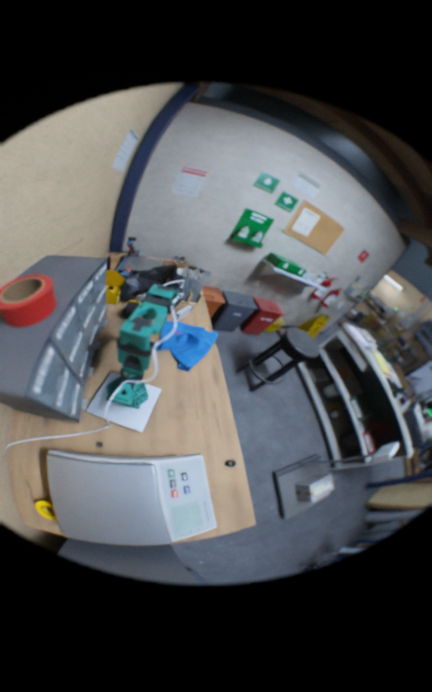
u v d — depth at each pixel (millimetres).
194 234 1311
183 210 1101
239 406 1428
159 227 1209
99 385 409
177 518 161
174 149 587
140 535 92
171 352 570
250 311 1831
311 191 912
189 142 536
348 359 1756
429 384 2206
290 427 1382
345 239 1341
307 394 1766
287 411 1519
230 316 1876
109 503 140
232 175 840
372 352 1215
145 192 907
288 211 1127
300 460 1113
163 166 722
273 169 764
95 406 351
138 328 279
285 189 932
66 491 125
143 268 815
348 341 1373
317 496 631
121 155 369
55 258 337
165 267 782
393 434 879
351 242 1365
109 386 390
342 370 1586
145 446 333
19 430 218
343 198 906
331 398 1702
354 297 2025
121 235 952
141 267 817
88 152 188
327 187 838
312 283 1561
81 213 456
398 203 2735
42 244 330
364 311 4617
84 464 188
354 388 1439
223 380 556
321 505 672
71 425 300
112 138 196
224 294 1819
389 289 4805
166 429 385
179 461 284
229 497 267
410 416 621
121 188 674
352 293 2055
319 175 738
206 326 727
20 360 153
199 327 693
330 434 1303
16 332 174
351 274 1790
